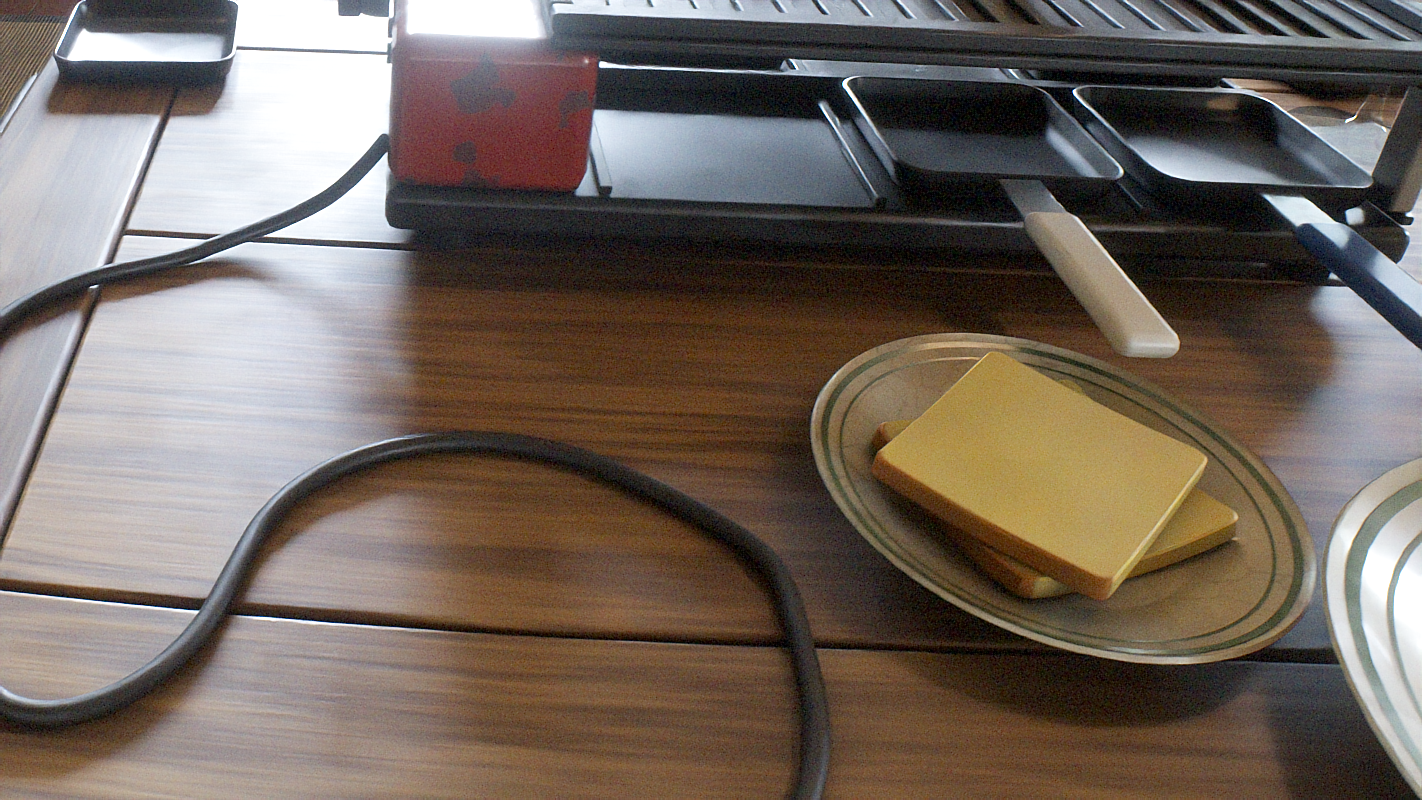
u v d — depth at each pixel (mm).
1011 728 287
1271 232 434
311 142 582
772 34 426
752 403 406
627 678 310
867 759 283
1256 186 435
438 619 332
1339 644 275
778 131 515
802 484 370
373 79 642
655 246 495
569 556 350
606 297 465
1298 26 434
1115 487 328
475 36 455
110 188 548
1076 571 299
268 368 433
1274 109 493
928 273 469
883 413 380
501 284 475
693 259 487
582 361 431
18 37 2640
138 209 532
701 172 486
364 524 365
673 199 469
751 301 458
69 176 559
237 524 367
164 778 290
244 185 548
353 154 571
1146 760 275
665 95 549
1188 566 318
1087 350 420
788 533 352
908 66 571
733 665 312
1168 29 426
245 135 590
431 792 284
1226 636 287
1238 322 429
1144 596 310
